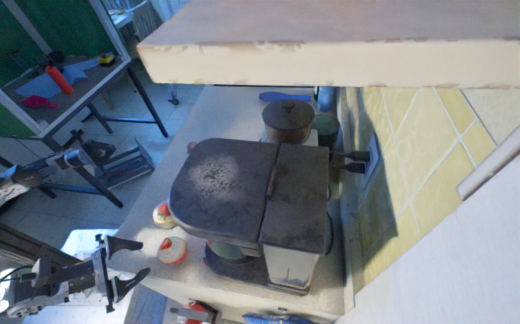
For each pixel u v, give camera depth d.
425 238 0.215
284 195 0.351
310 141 0.612
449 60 0.081
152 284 0.702
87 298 0.960
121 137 2.387
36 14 1.617
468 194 0.187
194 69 0.103
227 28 0.103
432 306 0.195
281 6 0.116
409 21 0.090
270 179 0.354
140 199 0.749
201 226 0.329
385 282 0.298
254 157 0.408
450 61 0.081
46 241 1.678
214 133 0.930
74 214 1.811
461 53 0.079
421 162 0.271
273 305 0.585
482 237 0.149
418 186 0.275
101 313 0.928
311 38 0.088
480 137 0.183
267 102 1.036
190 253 0.617
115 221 1.736
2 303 0.401
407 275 0.242
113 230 1.168
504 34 0.076
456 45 0.077
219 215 0.338
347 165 0.504
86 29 1.646
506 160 0.154
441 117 0.239
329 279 0.546
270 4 0.120
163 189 0.767
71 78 1.495
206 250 0.577
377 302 0.319
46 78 1.608
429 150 0.256
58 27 1.670
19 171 0.716
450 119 0.227
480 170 0.176
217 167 0.400
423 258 0.215
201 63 0.100
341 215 0.633
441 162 0.235
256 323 0.661
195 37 0.099
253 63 0.095
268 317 0.650
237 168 0.394
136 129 2.452
